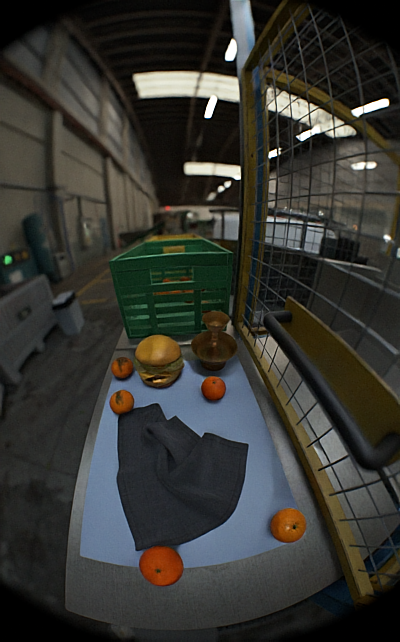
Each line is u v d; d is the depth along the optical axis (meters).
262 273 1.102
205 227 5.483
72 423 0.825
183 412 0.308
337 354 0.149
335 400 0.106
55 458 0.588
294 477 0.178
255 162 0.286
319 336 0.180
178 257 0.407
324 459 0.190
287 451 0.222
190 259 0.414
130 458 0.217
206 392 0.315
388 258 0.410
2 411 0.663
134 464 0.201
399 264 0.432
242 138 0.270
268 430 0.263
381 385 0.089
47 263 3.102
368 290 0.443
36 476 0.445
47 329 1.550
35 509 0.282
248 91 0.173
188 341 0.511
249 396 0.336
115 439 0.245
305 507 0.129
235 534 0.115
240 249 0.432
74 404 0.955
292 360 0.166
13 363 0.972
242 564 0.073
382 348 0.394
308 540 0.081
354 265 0.350
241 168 0.315
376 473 0.125
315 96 0.172
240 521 0.132
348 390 0.128
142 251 0.769
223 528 0.125
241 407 0.314
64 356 1.383
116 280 0.413
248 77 0.146
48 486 0.429
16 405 0.799
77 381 1.143
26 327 1.209
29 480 0.404
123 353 0.459
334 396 0.109
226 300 0.491
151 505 0.153
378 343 0.413
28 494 0.332
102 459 0.207
